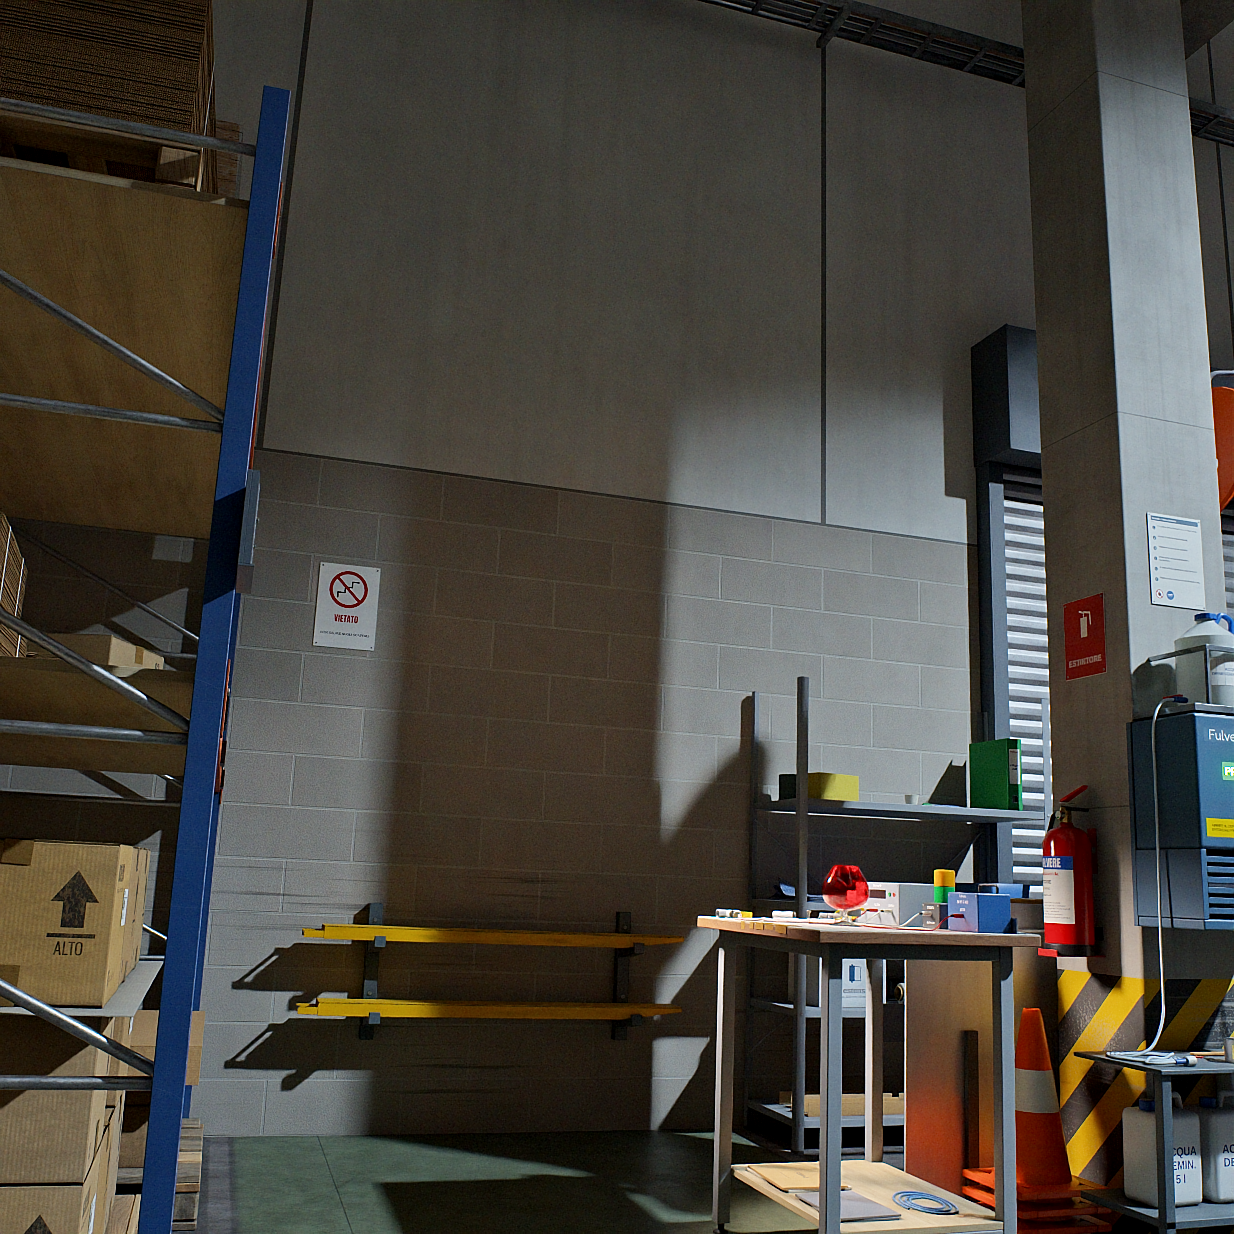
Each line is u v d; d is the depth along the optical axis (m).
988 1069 3.854
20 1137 2.041
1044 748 5.162
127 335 2.852
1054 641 4.078
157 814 4.520
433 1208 3.579
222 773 4.231
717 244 5.717
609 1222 3.512
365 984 4.585
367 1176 3.918
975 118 6.345
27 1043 2.070
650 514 5.355
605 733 5.108
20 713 2.663
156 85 2.320
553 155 5.541
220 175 3.673
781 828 5.269
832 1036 2.939
